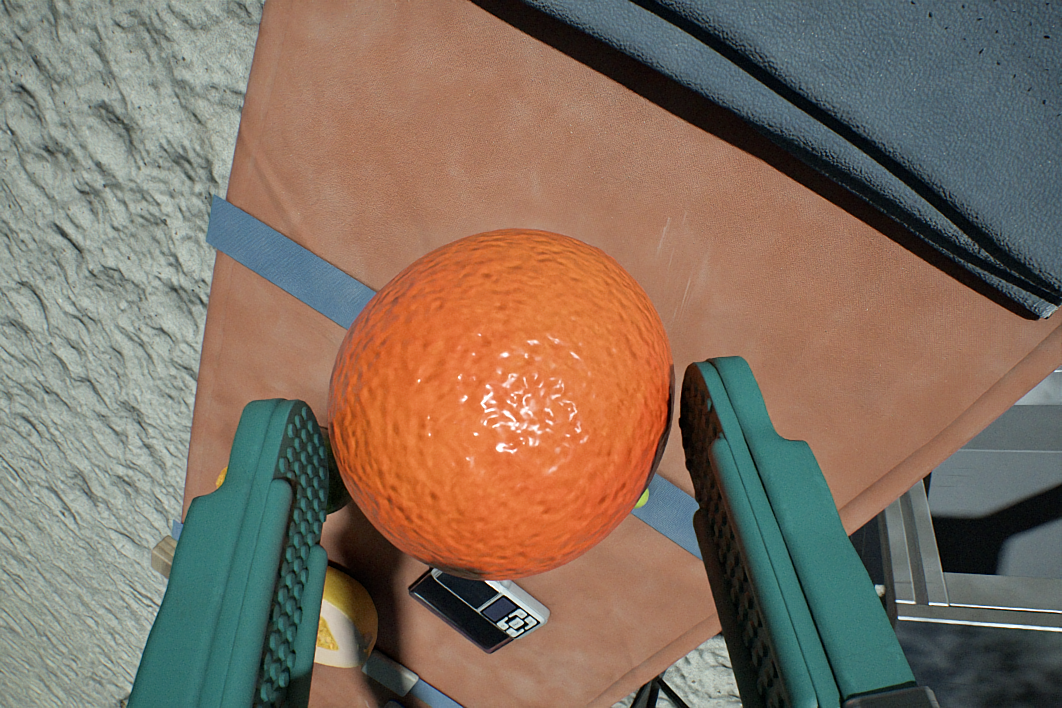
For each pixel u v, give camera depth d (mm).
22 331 1693
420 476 116
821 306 397
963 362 379
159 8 1027
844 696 79
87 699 3529
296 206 490
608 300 127
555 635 662
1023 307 351
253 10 975
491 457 113
